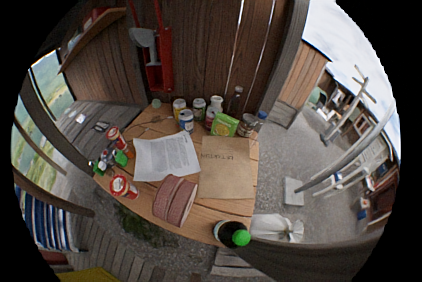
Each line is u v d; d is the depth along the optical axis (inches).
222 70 16.80
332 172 23.99
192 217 12.76
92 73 20.45
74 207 19.23
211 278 24.19
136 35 8.03
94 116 25.24
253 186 16.20
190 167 16.90
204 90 21.30
